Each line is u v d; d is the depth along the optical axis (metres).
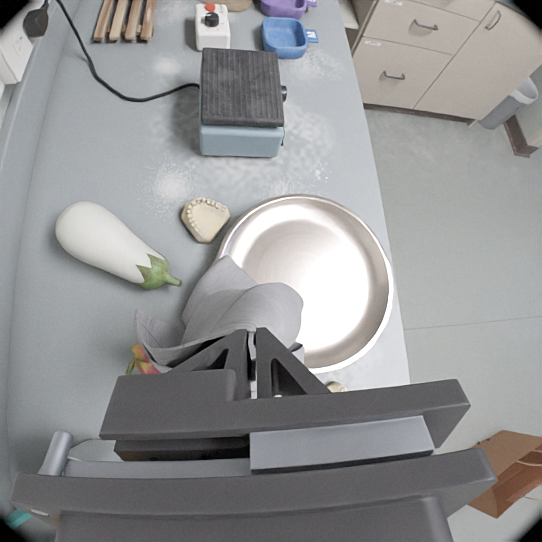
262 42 0.589
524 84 1.682
